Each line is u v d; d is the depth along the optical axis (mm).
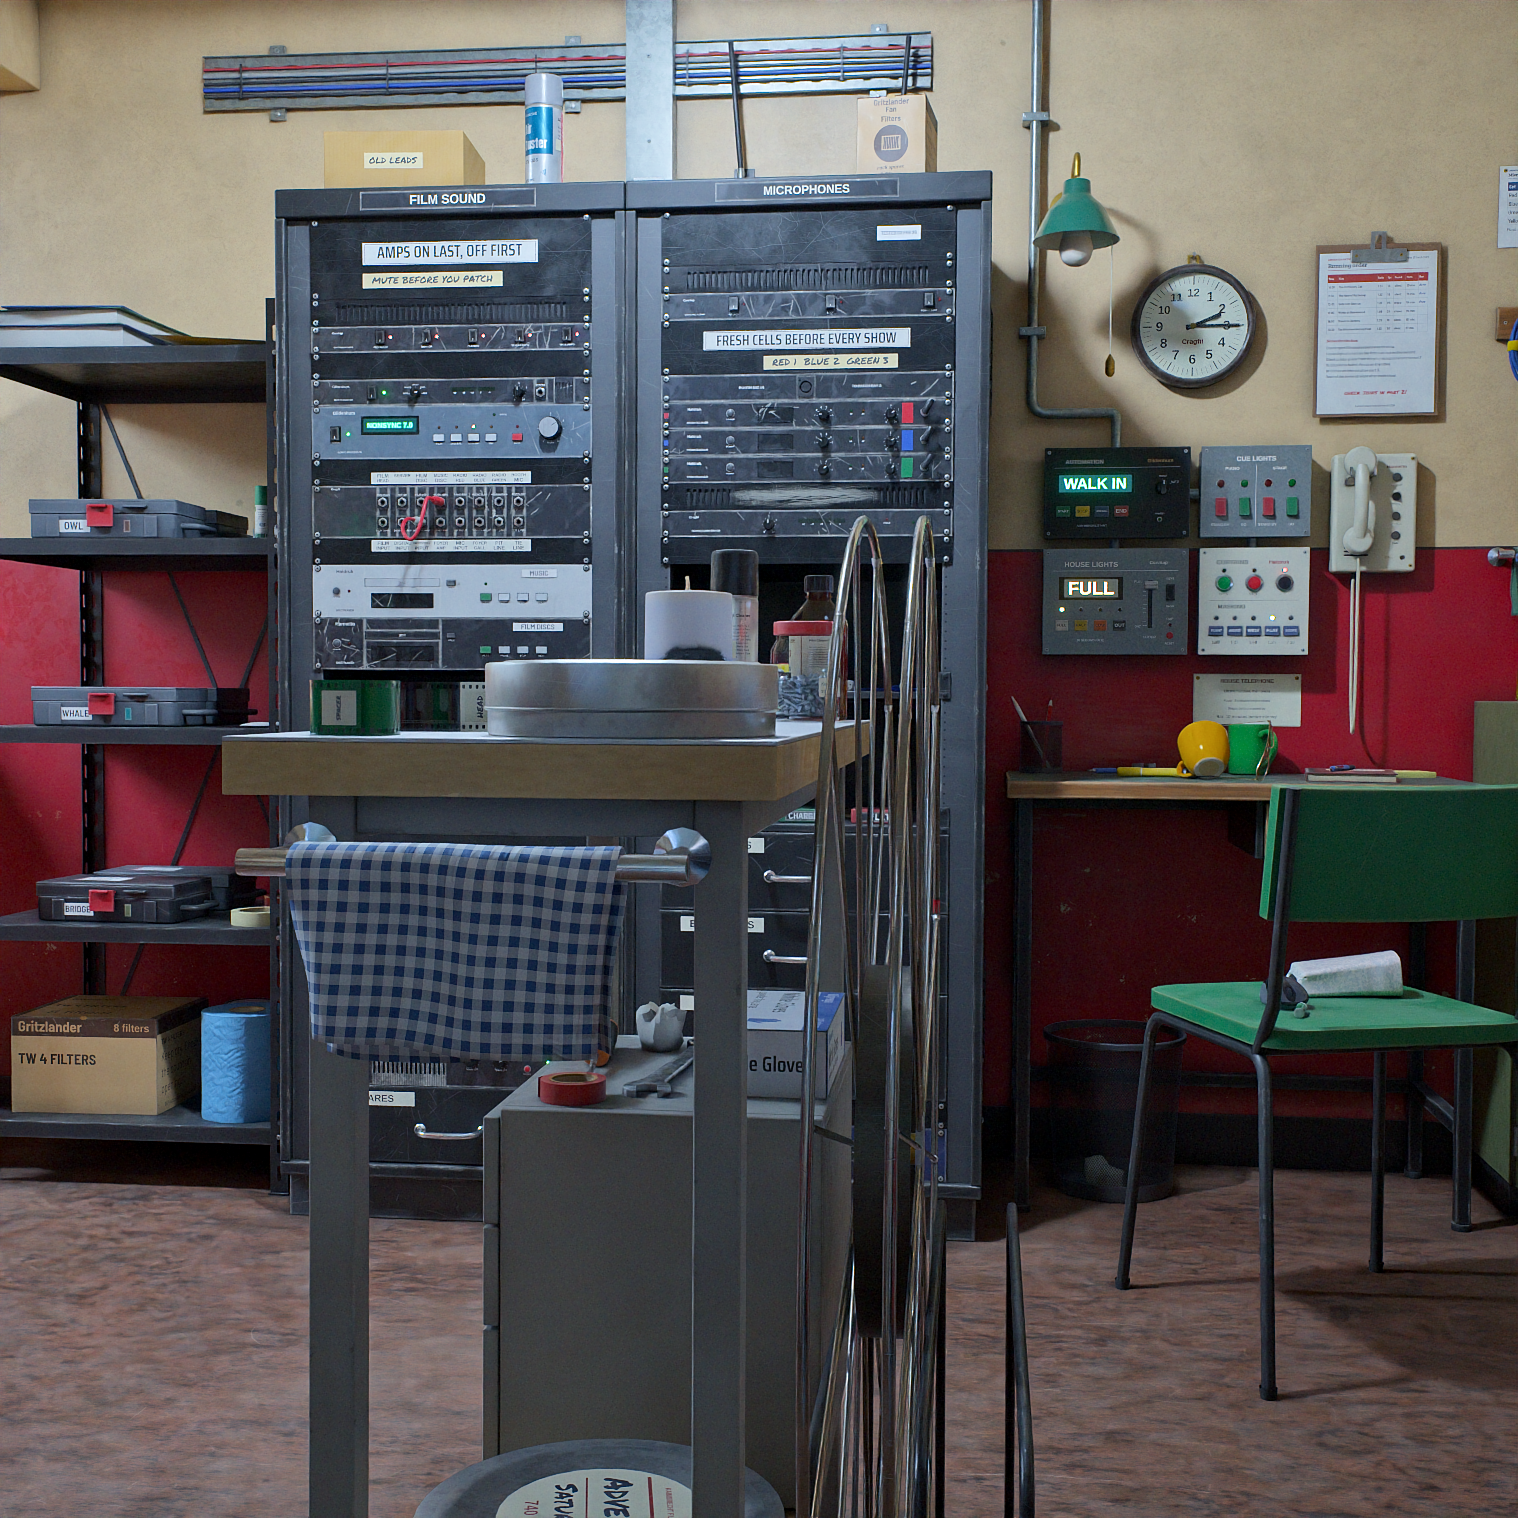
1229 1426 2315
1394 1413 2364
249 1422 2311
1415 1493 2130
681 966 3106
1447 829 2442
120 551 3333
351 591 3150
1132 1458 2215
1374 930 3540
